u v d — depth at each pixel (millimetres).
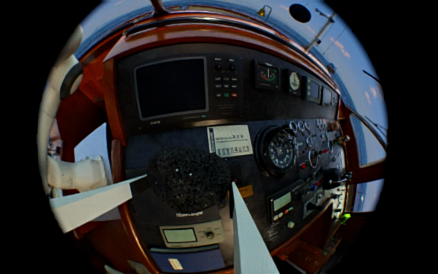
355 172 547
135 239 175
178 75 244
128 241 681
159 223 188
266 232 262
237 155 329
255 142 346
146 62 200
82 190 154
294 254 735
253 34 259
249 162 330
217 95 287
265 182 319
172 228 219
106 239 526
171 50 217
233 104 311
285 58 275
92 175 204
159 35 185
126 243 652
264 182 318
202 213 212
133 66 192
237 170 265
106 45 210
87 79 291
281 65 297
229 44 240
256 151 336
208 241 220
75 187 119
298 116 425
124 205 209
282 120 404
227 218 270
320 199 327
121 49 158
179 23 207
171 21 187
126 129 279
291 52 293
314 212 304
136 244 166
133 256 577
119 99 233
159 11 191
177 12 242
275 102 362
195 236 220
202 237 223
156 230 223
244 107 344
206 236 225
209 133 335
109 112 220
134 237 177
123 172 254
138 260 568
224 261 211
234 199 56
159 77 232
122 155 267
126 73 206
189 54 221
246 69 287
